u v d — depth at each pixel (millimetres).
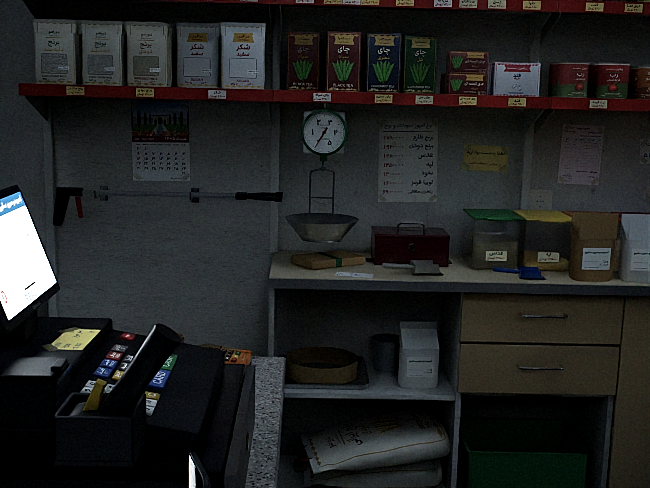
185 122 3101
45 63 2811
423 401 3323
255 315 3232
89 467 1045
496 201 3193
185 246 3181
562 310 2830
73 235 3165
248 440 1259
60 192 3028
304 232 2870
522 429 3256
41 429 1078
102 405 1023
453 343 2958
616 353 2860
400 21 3056
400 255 2990
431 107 3111
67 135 3102
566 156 3168
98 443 997
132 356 1282
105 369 1209
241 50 2818
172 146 3115
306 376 2955
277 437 1412
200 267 3196
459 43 3074
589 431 3089
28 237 1318
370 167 3162
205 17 3040
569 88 2870
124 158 3120
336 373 2953
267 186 3149
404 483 2986
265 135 3116
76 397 1065
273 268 2903
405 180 3171
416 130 3141
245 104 3096
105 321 1370
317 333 3267
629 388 2882
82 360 1204
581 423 3178
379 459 2910
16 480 1033
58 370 1092
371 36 2817
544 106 2842
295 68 2934
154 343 1003
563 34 3076
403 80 2952
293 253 3161
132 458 1001
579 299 2825
